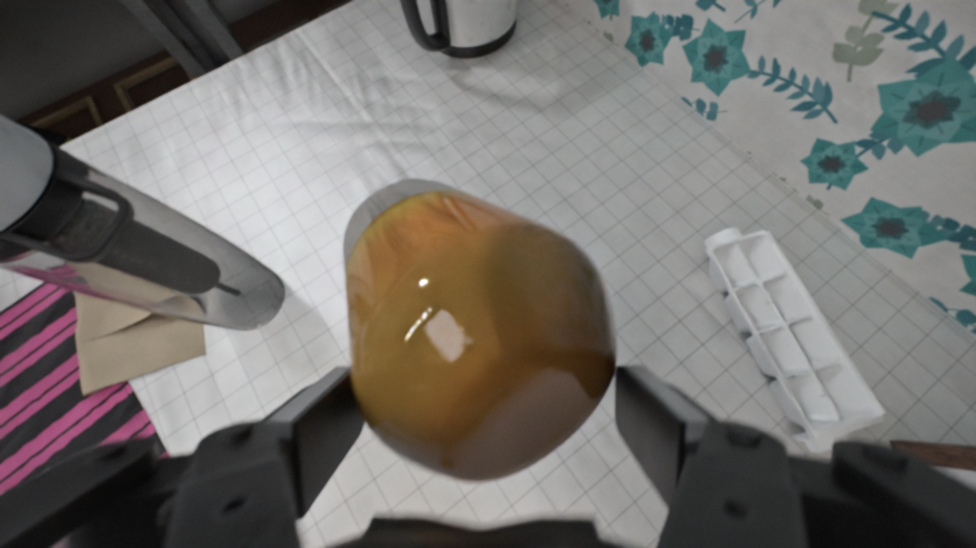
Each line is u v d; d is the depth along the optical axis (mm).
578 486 300
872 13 266
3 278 389
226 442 65
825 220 372
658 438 82
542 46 473
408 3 361
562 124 428
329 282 372
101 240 177
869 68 284
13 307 376
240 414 331
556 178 403
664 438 79
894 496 51
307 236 391
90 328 356
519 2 503
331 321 358
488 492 301
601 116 430
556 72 456
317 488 83
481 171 410
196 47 1344
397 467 311
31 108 1257
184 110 461
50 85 1241
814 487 59
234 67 483
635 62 457
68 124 1224
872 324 335
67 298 377
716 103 401
